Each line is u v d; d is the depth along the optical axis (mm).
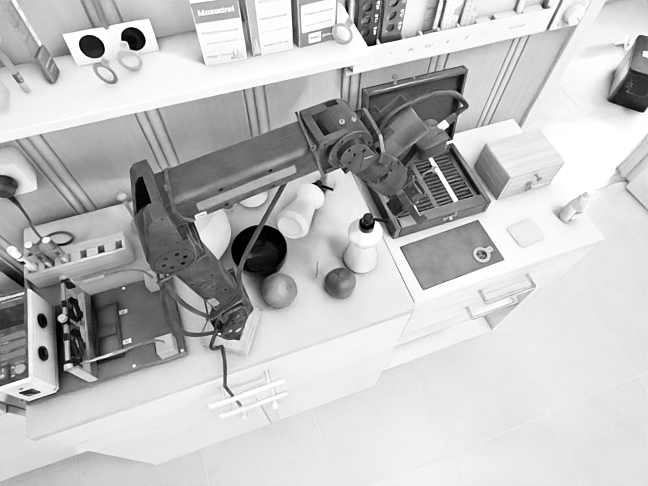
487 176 1096
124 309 890
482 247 1017
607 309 1809
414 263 993
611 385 1655
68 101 673
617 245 1963
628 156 2101
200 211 509
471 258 1002
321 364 1056
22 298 793
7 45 685
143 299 901
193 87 694
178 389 837
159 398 843
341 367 1154
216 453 1514
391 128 554
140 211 542
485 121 1288
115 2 687
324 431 1555
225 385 831
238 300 736
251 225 1014
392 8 833
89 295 895
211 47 694
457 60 1043
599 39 2698
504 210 1074
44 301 846
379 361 1253
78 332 799
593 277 1881
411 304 924
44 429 790
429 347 1604
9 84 689
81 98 676
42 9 660
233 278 759
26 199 951
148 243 495
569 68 2558
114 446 1038
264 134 521
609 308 1811
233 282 736
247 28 708
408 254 1004
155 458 1322
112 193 1022
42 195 957
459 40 942
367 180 625
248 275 895
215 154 508
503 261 1003
